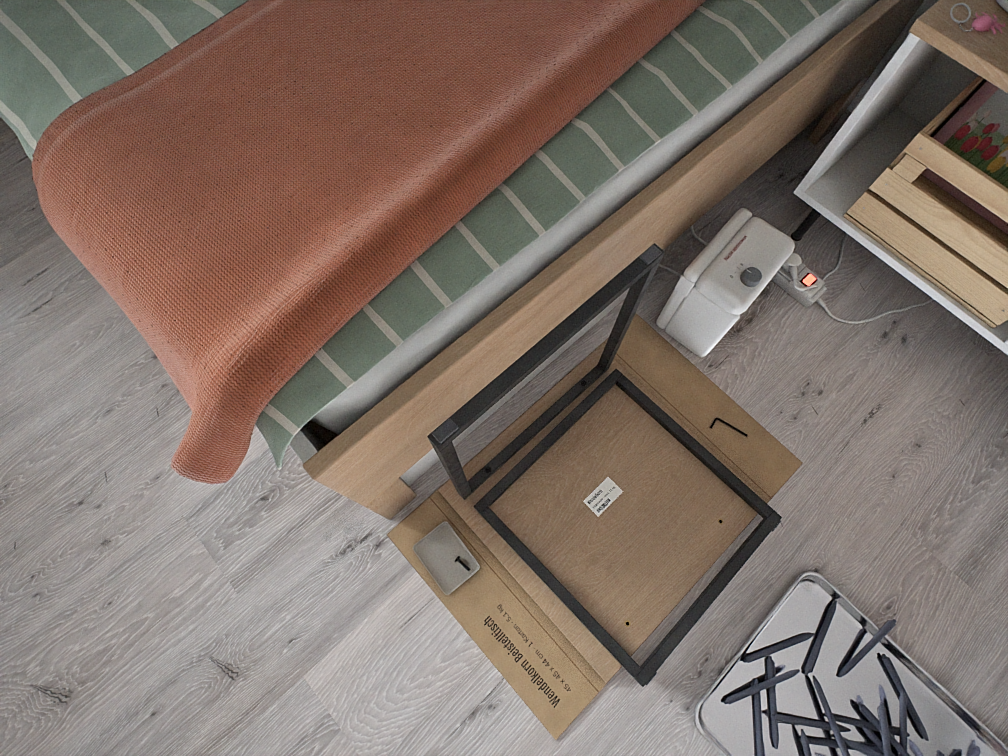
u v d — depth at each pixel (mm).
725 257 964
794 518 1030
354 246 553
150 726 889
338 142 652
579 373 1103
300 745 884
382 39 717
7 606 949
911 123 1186
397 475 836
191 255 584
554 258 747
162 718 893
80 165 628
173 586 967
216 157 640
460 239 629
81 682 910
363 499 800
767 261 962
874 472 1065
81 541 991
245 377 521
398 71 696
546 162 667
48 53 708
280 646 936
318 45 711
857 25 899
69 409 1081
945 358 1156
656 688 923
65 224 638
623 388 1079
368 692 913
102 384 1101
